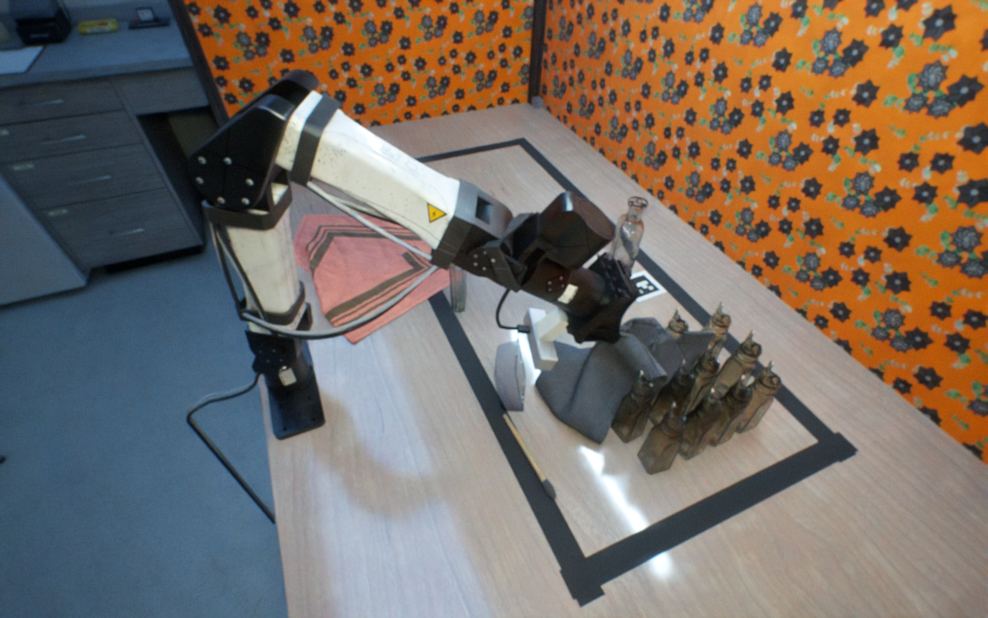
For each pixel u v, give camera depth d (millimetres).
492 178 1175
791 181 805
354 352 776
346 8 1145
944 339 664
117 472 1560
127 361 1880
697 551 572
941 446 680
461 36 1297
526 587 540
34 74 1597
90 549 1394
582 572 552
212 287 2191
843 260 762
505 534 581
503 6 1290
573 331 584
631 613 525
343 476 628
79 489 1518
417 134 1335
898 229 678
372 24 1190
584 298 549
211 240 2437
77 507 1478
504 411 704
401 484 622
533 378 748
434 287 888
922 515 609
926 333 683
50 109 1693
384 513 595
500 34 1336
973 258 609
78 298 2120
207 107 2375
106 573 1351
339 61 1215
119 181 1933
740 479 638
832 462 658
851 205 727
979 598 543
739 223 927
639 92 1077
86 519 1453
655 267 947
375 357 770
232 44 1100
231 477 1557
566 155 1268
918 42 598
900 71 623
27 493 1505
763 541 582
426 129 1359
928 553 577
